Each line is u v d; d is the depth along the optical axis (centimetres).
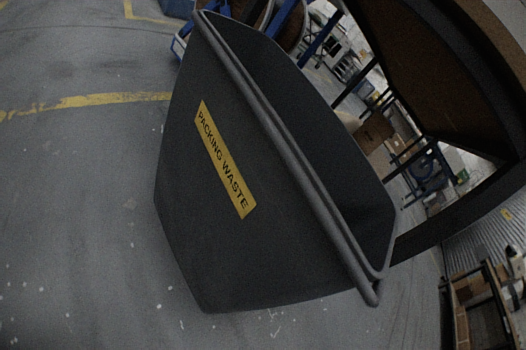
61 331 22.6
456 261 271.7
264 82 39.8
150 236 51.6
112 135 57.3
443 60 33.5
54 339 20.3
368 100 617.4
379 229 25.8
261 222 21.5
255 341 53.2
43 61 43.0
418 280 160.8
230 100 20.9
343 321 78.2
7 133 26.5
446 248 331.3
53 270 27.8
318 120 33.6
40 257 26.3
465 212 23.1
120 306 36.4
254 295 26.1
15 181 26.4
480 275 191.1
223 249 29.0
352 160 30.9
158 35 106.2
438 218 27.5
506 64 12.8
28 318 17.5
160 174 44.9
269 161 18.8
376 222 28.8
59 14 55.6
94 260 37.2
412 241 30.5
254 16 46.3
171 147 35.9
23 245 23.5
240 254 26.0
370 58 572.9
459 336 115.5
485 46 15.3
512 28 12.0
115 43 77.6
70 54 54.9
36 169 32.9
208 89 23.5
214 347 45.5
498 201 18.6
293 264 19.5
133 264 44.3
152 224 53.8
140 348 33.9
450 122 63.7
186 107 28.5
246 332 53.5
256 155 19.9
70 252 33.3
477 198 21.3
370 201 30.1
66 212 36.5
